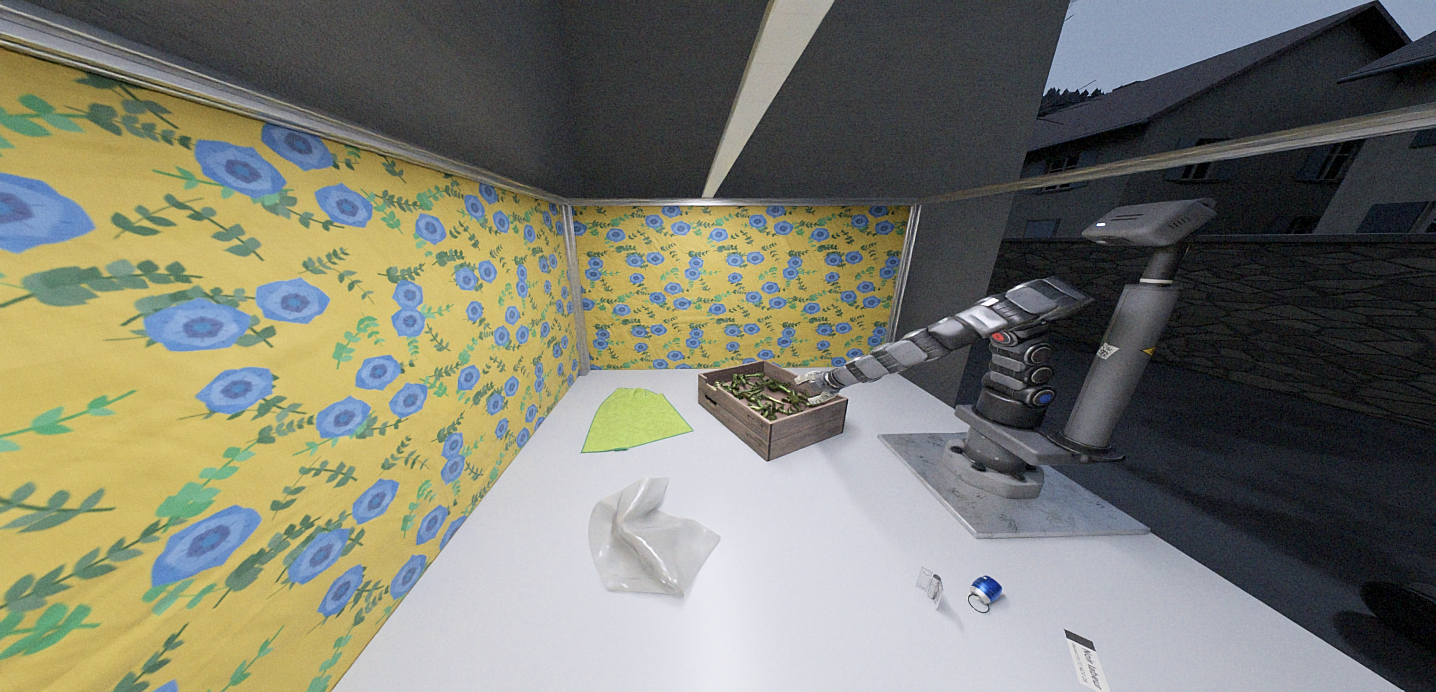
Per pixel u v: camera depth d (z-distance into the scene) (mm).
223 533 300
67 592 225
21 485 210
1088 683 392
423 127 598
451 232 599
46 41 204
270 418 335
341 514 403
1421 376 2099
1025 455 588
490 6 815
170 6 304
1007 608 473
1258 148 460
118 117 248
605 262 1210
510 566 536
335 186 401
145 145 260
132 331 253
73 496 227
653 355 1335
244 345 316
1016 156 1548
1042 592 494
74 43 214
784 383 997
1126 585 503
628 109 1441
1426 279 2081
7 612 205
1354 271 2304
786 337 1325
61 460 223
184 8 313
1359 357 2291
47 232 220
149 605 259
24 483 211
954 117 1487
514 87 925
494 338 728
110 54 227
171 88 266
